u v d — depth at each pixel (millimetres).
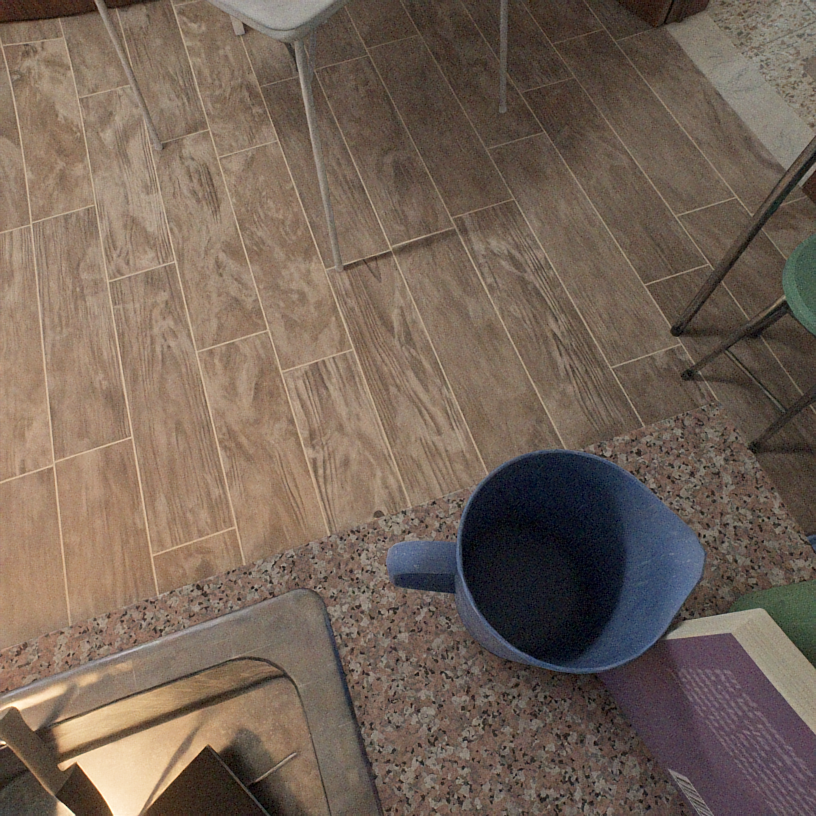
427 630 471
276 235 1807
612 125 1932
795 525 491
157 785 582
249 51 2179
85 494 1487
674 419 535
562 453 339
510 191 1835
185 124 2032
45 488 1499
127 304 1726
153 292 1739
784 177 1092
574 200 1807
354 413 1545
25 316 1727
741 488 506
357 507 1439
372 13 2237
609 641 359
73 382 1625
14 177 1965
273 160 1939
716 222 1747
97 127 2048
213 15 2277
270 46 2185
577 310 1644
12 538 1449
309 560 498
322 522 1427
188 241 1814
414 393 1561
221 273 1757
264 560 500
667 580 323
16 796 587
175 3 2314
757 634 230
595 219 1773
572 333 1613
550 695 447
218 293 1727
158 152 1982
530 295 1672
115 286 1756
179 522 1445
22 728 437
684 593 304
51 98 2118
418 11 2228
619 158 1870
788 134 1873
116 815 574
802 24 2057
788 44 2029
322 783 430
